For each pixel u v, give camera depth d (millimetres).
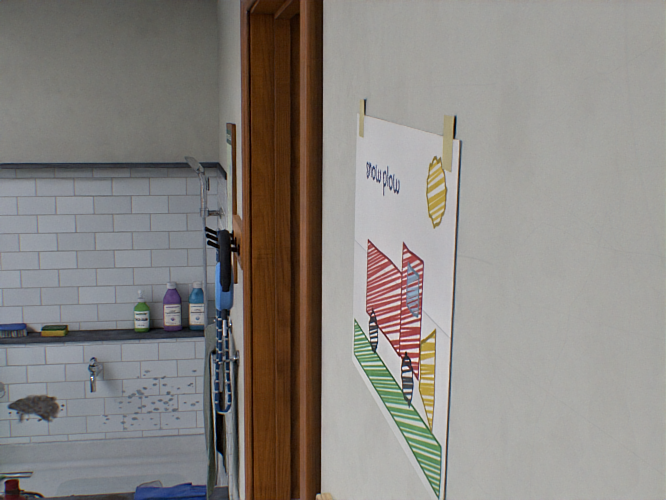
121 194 3597
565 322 339
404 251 580
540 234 361
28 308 3606
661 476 272
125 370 3611
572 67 328
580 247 324
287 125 1891
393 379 619
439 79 499
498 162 407
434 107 510
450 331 482
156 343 3615
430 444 527
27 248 3569
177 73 3571
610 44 299
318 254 941
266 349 1972
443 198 490
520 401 386
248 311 1959
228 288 2028
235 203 2473
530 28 367
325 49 893
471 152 445
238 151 2355
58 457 3592
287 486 2017
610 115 300
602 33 304
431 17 512
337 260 846
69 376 3578
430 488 529
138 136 3584
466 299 458
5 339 3500
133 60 3536
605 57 302
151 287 3675
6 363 3529
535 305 367
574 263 330
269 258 1941
